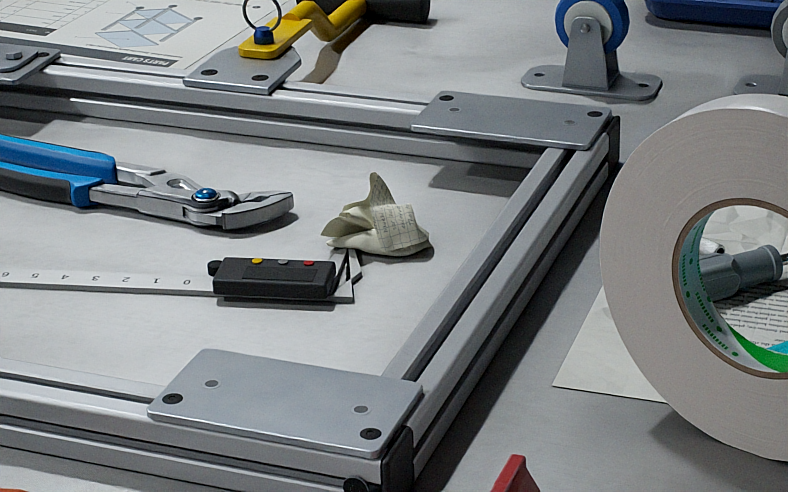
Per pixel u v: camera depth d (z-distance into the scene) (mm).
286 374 812
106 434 814
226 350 904
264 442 772
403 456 769
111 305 952
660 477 788
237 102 1146
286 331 919
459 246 1000
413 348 838
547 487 784
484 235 944
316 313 936
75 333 925
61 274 979
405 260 987
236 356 829
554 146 1044
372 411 781
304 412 782
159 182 1067
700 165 764
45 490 796
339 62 1271
